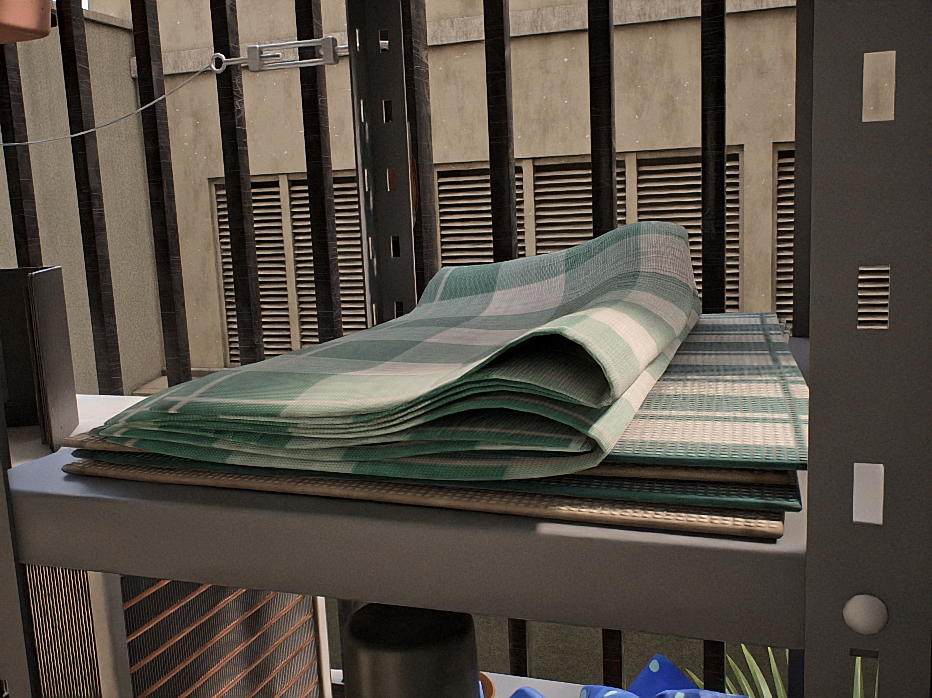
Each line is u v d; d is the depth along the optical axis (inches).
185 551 11.99
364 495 11.60
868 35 8.31
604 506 10.69
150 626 22.50
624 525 10.35
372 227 26.62
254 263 37.48
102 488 12.80
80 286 199.97
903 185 8.41
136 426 12.80
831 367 8.88
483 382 10.96
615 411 11.54
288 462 12.08
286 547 11.45
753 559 9.54
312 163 35.30
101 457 13.32
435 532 10.72
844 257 8.68
